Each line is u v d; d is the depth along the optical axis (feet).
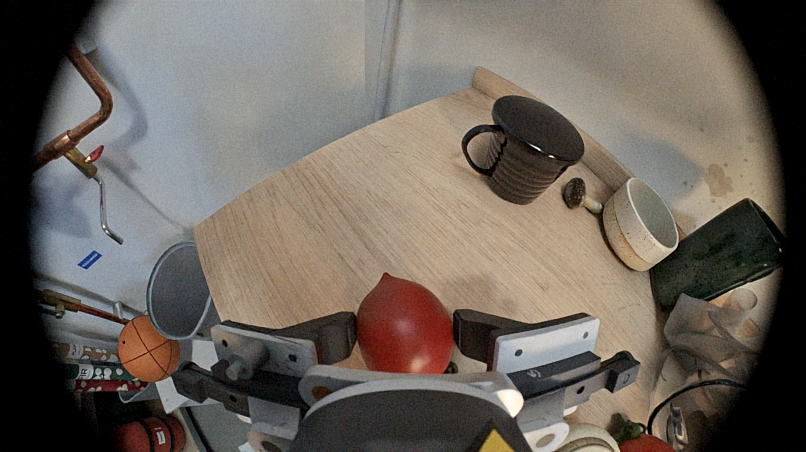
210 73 1.079
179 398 1.293
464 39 1.140
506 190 0.759
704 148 0.463
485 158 0.913
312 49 1.512
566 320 0.241
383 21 1.463
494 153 0.718
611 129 0.812
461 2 0.979
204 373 0.191
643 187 0.699
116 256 1.097
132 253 1.233
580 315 0.245
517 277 0.654
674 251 0.564
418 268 0.654
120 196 0.965
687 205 0.611
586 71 0.759
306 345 0.217
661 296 0.569
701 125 0.440
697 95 0.407
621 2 0.447
